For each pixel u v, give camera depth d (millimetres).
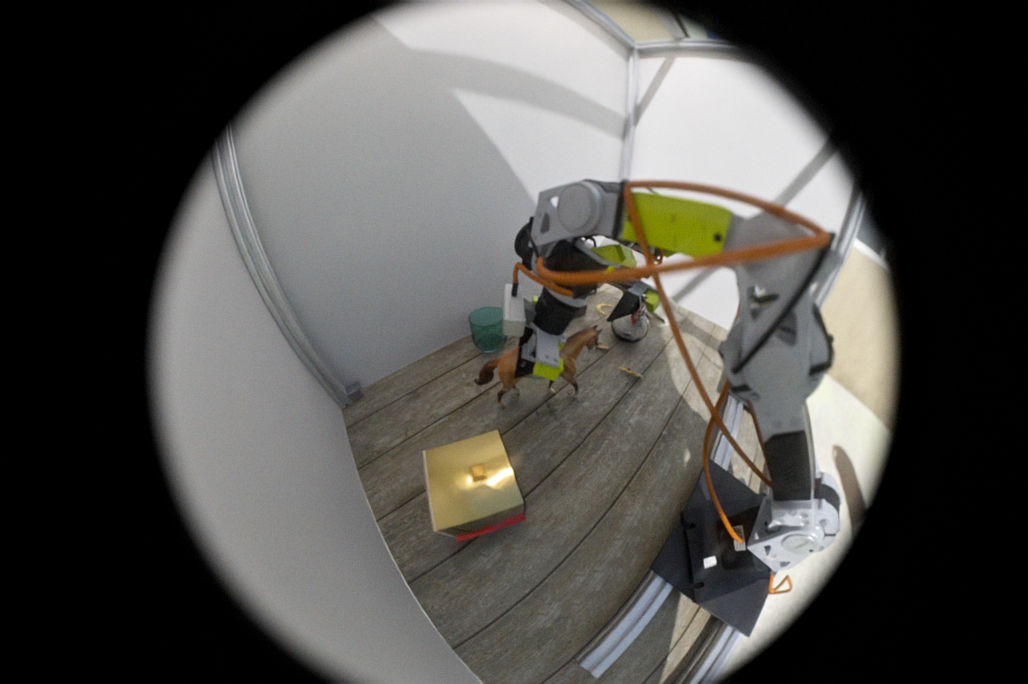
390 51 133
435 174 324
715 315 650
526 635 158
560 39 233
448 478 224
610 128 492
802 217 52
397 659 77
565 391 446
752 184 363
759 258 63
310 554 101
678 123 411
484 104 285
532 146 402
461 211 399
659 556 196
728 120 299
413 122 243
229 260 133
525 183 452
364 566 154
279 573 61
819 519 72
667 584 171
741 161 350
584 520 268
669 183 102
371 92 170
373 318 393
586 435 371
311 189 208
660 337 588
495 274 546
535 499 294
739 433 346
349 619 81
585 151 496
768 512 150
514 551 240
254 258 182
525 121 353
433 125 265
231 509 57
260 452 115
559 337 284
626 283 356
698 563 172
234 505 61
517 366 294
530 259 269
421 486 302
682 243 123
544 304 266
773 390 100
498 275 554
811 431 103
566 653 138
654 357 523
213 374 87
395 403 419
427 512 273
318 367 334
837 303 1057
